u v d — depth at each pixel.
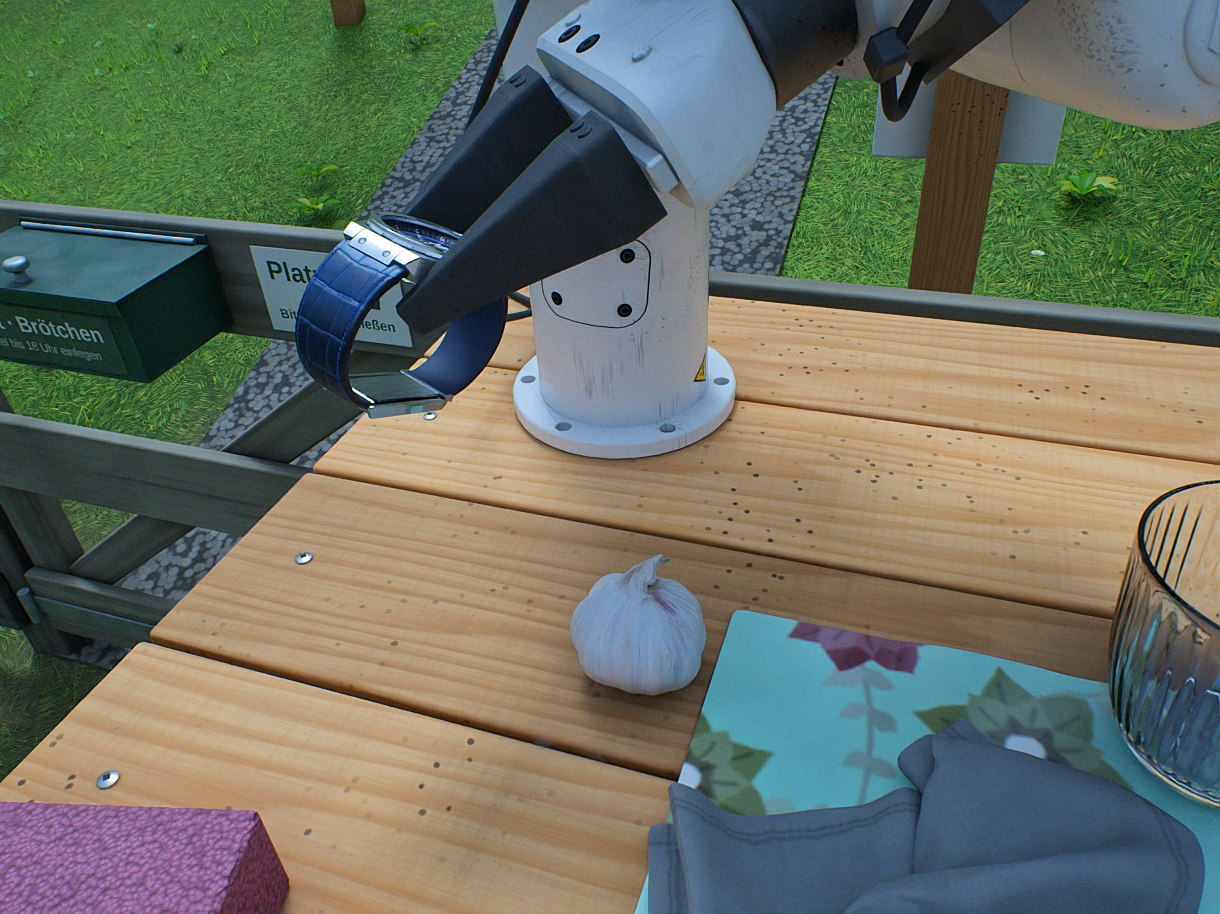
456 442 0.505
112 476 1.192
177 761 0.345
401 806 0.324
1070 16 0.288
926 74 0.301
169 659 0.387
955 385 0.524
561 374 0.485
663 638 0.335
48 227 0.960
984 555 0.411
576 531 0.439
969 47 0.276
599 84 0.254
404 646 0.385
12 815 0.283
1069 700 0.344
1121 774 0.318
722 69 0.238
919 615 0.384
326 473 0.493
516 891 0.297
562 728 0.347
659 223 0.430
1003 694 0.345
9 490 1.336
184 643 0.395
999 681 0.350
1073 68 0.299
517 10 0.359
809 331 0.584
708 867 0.276
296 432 1.069
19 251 0.920
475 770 0.334
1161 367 0.528
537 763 0.335
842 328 0.585
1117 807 0.287
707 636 0.381
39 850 0.273
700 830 0.285
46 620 1.500
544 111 0.297
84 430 1.177
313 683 0.378
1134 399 0.503
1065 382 0.521
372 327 0.902
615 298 0.447
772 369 0.549
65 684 1.525
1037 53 0.310
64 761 0.347
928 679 0.353
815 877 0.292
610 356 0.466
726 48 0.241
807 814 0.309
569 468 0.480
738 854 0.293
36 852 0.273
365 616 0.401
